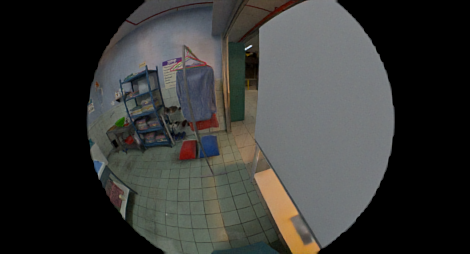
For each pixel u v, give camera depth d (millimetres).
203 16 943
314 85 201
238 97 2378
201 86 1030
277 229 504
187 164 1364
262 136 594
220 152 1673
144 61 967
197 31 1104
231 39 3093
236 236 469
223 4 418
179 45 1138
